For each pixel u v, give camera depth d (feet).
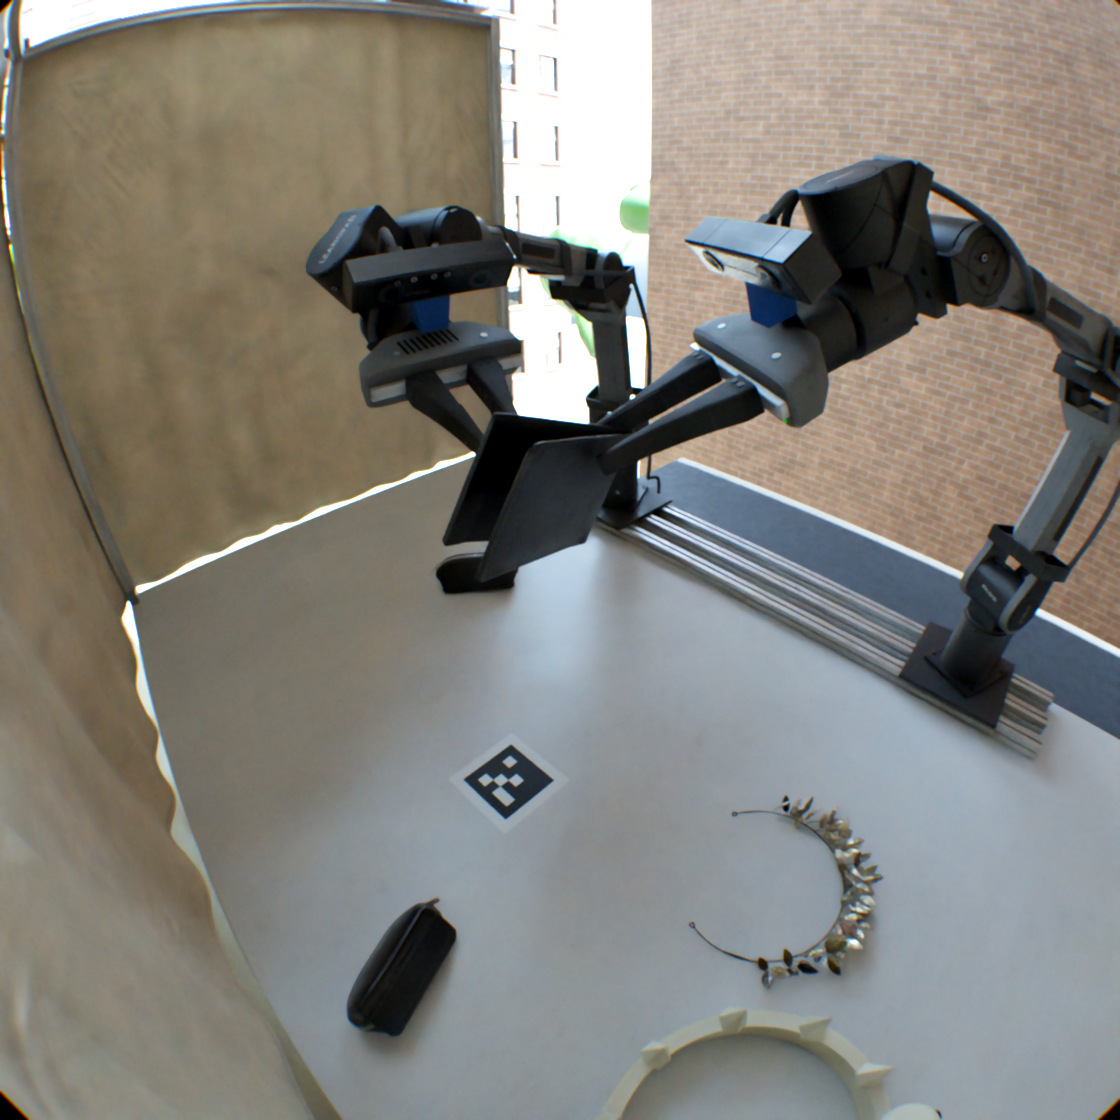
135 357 2.196
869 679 2.056
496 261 1.216
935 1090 0.787
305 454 3.101
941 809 1.521
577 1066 1.001
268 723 1.908
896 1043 0.935
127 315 2.081
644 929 1.311
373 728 1.916
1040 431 11.075
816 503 17.196
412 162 2.728
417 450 3.628
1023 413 11.267
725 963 1.210
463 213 1.422
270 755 1.784
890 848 1.436
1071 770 1.534
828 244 0.942
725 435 18.820
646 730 1.913
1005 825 1.418
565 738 1.891
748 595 2.468
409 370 1.244
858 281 0.966
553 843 1.549
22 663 0.825
